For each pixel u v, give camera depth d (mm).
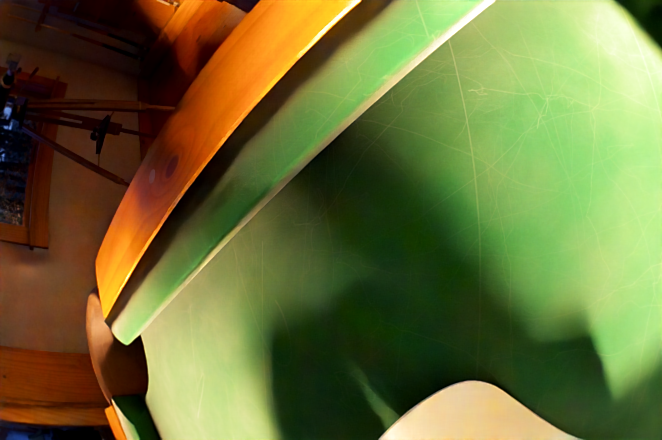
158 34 2140
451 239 154
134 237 251
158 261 227
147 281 238
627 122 104
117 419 292
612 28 105
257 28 187
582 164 119
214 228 193
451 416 128
